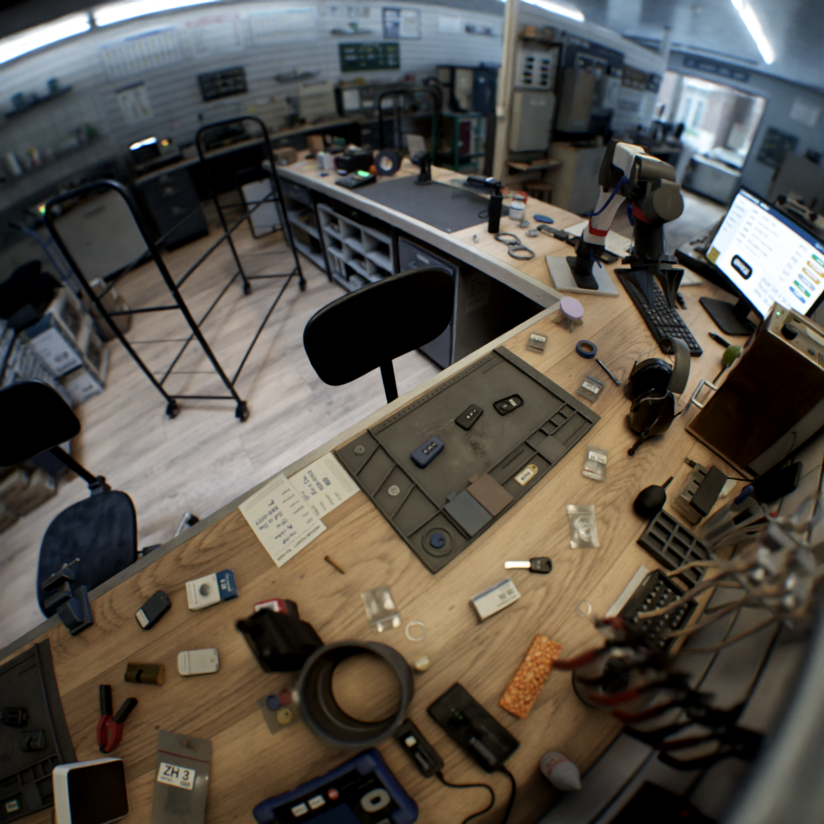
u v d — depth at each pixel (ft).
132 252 9.211
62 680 1.044
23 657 1.041
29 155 5.890
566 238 4.125
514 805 0.935
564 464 2.077
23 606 3.025
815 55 4.959
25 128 5.329
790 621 0.784
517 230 4.278
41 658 1.076
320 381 6.145
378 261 5.974
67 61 5.031
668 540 1.663
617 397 2.429
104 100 6.608
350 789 0.914
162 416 5.584
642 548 1.706
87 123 6.561
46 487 4.137
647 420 2.041
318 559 1.698
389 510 1.883
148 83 7.208
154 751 0.948
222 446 5.211
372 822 0.824
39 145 5.959
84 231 7.661
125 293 8.679
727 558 1.608
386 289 2.656
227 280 8.654
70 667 1.105
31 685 0.957
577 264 3.367
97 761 0.757
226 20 7.292
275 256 9.422
